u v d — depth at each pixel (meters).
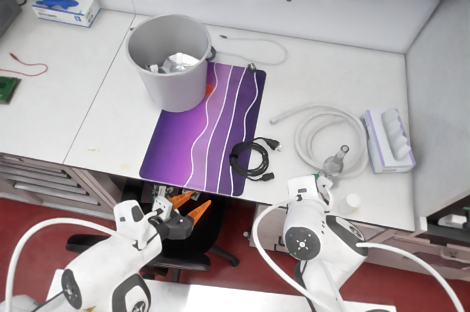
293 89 1.274
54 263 1.828
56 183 1.515
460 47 0.965
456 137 0.900
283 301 1.059
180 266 0.897
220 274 1.812
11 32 1.399
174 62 1.155
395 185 1.093
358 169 1.103
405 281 1.805
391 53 1.368
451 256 1.358
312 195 0.733
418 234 1.038
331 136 1.178
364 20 1.264
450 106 0.958
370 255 1.671
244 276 1.808
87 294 0.533
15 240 1.884
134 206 0.634
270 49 1.370
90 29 1.413
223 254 1.765
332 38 1.369
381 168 1.065
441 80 1.036
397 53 1.366
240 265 1.835
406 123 1.208
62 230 1.913
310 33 1.368
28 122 1.191
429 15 1.194
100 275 0.549
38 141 1.155
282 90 1.271
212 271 1.819
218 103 1.236
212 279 1.799
